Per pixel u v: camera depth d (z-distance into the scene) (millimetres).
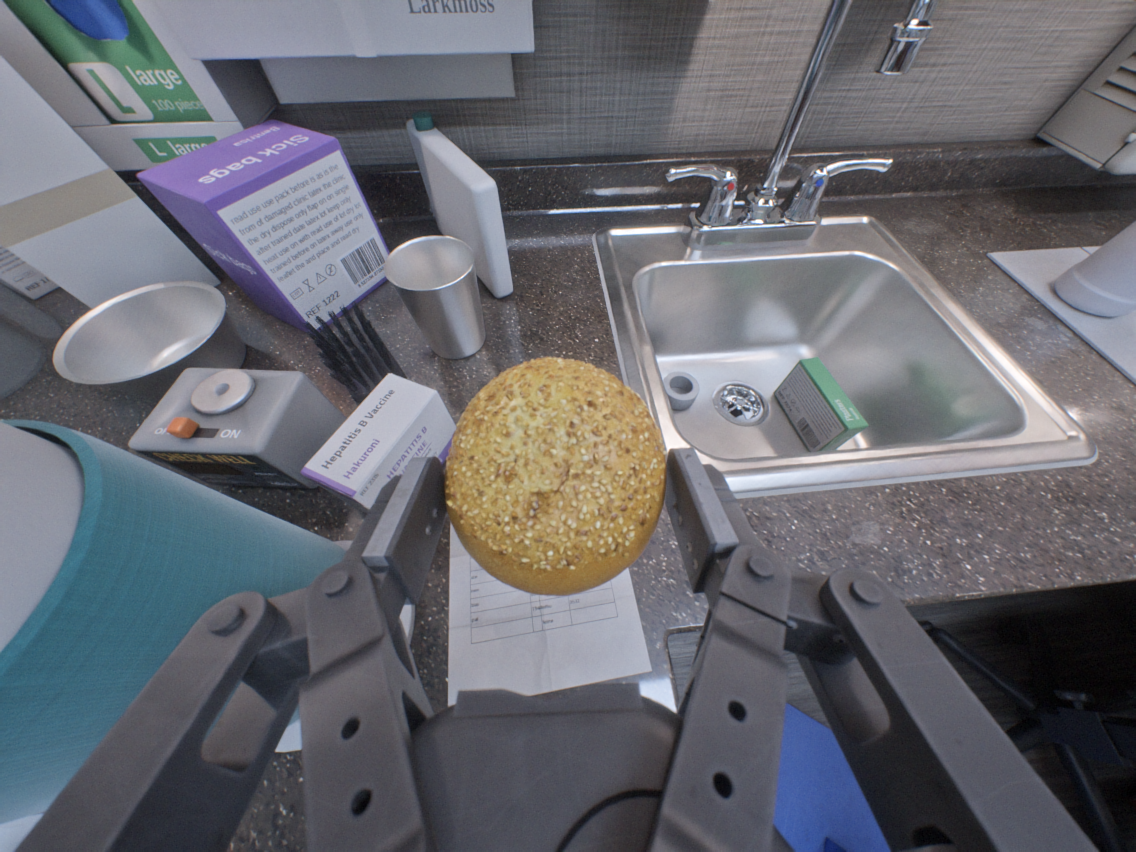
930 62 416
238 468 247
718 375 537
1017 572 256
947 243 465
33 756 81
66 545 83
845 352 505
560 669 224
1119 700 953
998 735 53
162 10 259
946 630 1035
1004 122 476
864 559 260
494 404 103
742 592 71
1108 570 257
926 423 407
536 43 371
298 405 255
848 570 75
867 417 475
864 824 821
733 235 436
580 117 426
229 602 72
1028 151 492
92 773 52
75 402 326
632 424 101
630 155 462
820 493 286
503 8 274
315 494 282
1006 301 407
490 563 104
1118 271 360
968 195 529
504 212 490
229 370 252
